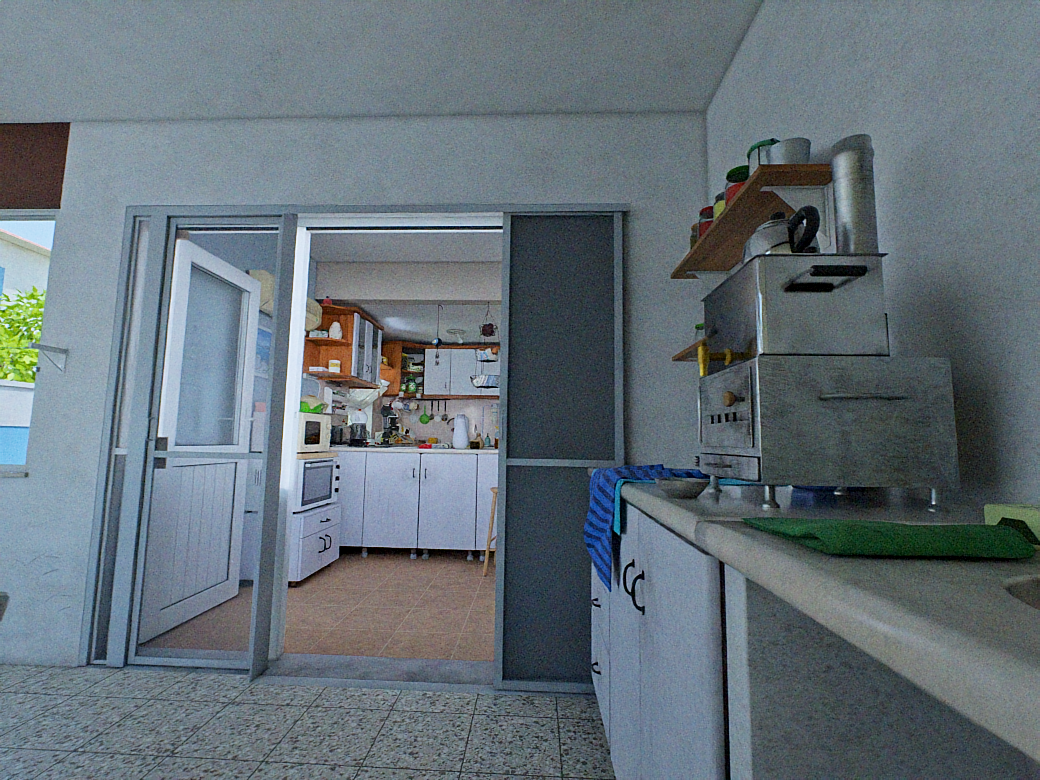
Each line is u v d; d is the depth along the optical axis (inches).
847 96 45.27
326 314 174.81
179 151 87.79
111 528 84.92
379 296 168.80
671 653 29.97
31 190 88.42
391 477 154.38
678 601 28.66
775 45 59.24
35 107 85.68
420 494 153.35
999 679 8.40
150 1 64.32
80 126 89.32
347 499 154.37
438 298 167.67
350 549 165.57
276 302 80.98
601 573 50.06
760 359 29.43
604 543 49.42
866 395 27.23
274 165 86.56
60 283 86.18
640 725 38.50
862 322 29.64
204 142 87.73
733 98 71.87
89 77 78.23
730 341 34.44
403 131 86.03
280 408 82.15
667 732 30.64
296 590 120.21
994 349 30.43
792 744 20.81
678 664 28.50
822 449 28.69
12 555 81.33
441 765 56.53
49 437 83.22
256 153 86.99
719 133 77.27
